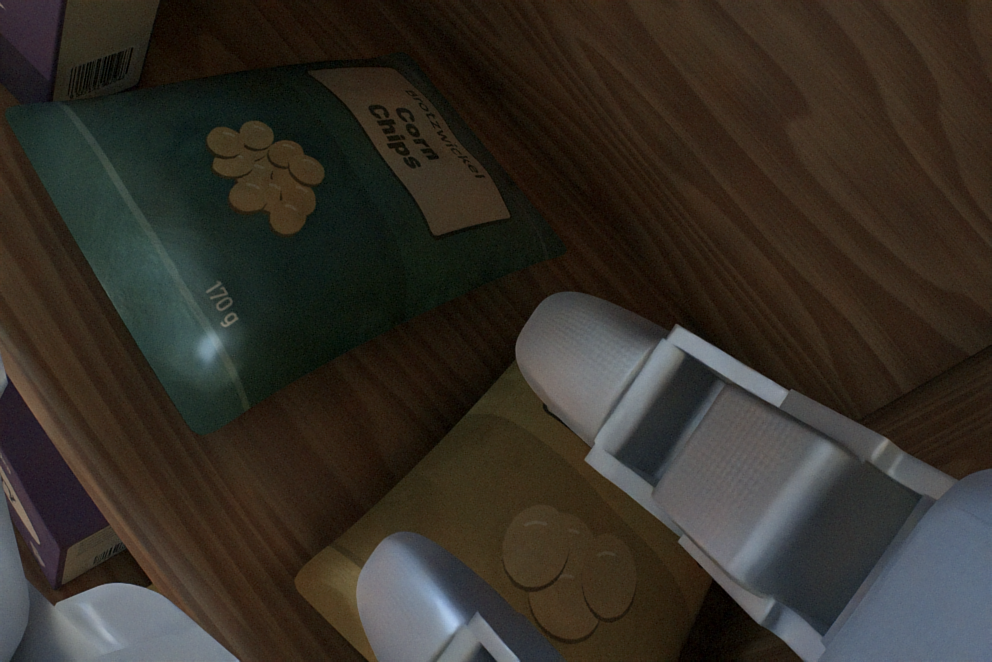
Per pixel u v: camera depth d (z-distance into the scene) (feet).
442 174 1.169
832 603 0.268
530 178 1.664
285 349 0.909
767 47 1.377
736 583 0.257
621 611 0.913
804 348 1.585
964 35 1.165
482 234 1.196
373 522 0.877
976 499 0.172
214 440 0.938
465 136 1.352
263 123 1.015
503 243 1.239
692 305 1.711
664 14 1.469
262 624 0.843
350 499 1.000
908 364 1.457
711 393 0.385
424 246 1.083
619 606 0.915
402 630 0.398
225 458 0.934
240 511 0.906
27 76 0.992
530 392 1.075
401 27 1.730
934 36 1.194
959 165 1.254
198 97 1.000
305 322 0.928
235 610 0.835
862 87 1.303
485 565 0.867
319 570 0.819
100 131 0.921
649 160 1.627
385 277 1.022
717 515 0.277
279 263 0.930
